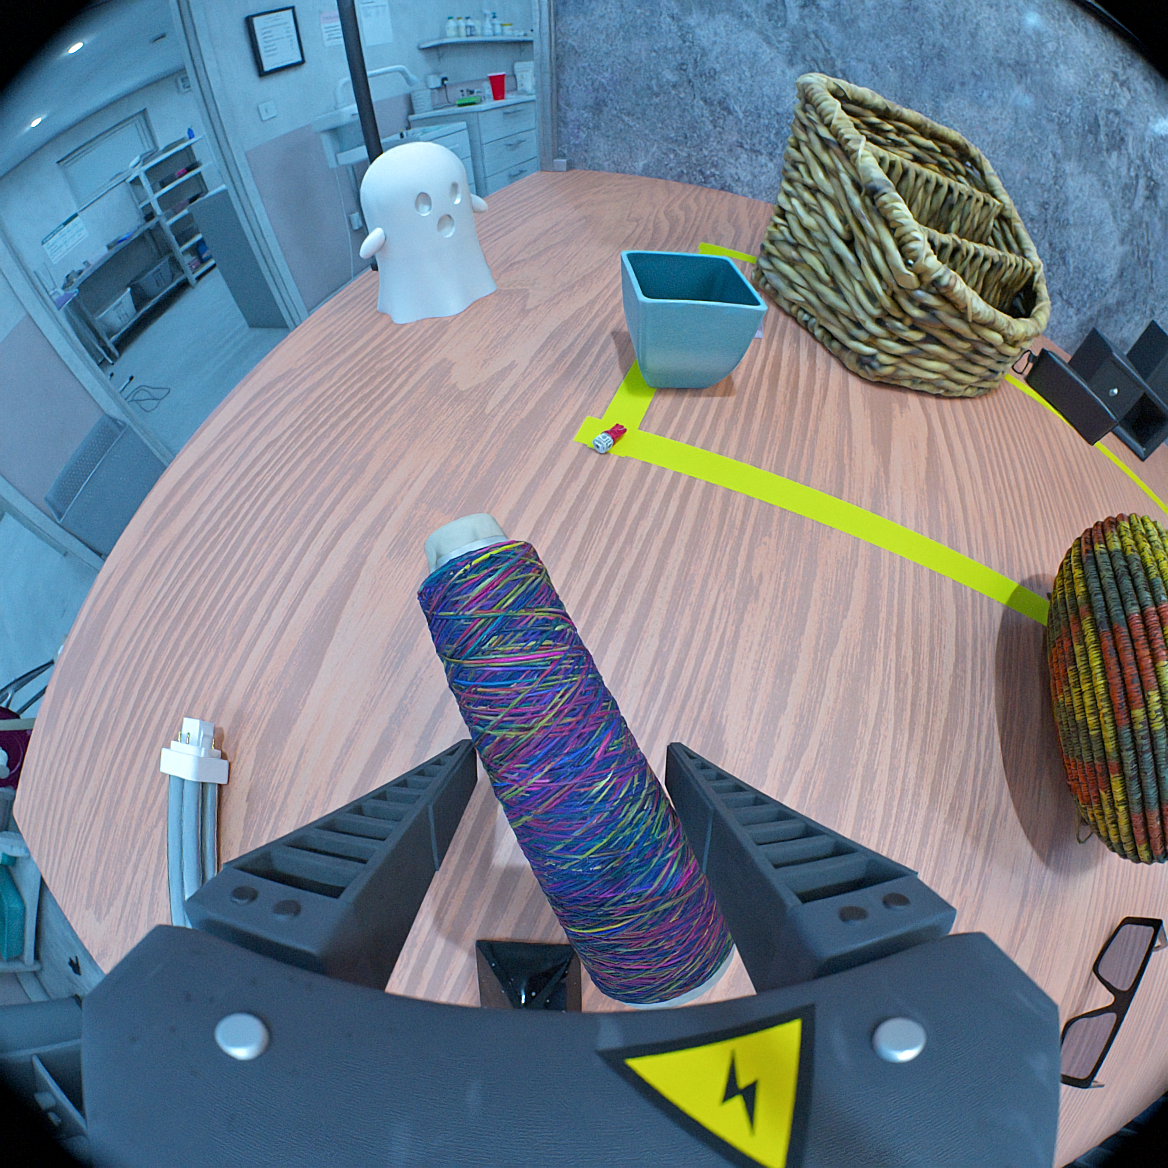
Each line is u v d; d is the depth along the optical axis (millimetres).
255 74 634
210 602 247
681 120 506
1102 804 117
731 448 303
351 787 203
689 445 303
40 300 481
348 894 53
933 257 217
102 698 209
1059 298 422
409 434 308
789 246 334
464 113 1420
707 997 159
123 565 260
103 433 944
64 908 124
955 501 292
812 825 80
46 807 159
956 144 240
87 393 841
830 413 326
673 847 126
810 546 269
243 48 485
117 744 196
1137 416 364
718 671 234
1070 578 172
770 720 222
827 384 344
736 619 247
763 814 91
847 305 313
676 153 571
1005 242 295
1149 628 104
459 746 137
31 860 563
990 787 196
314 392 337
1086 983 106
